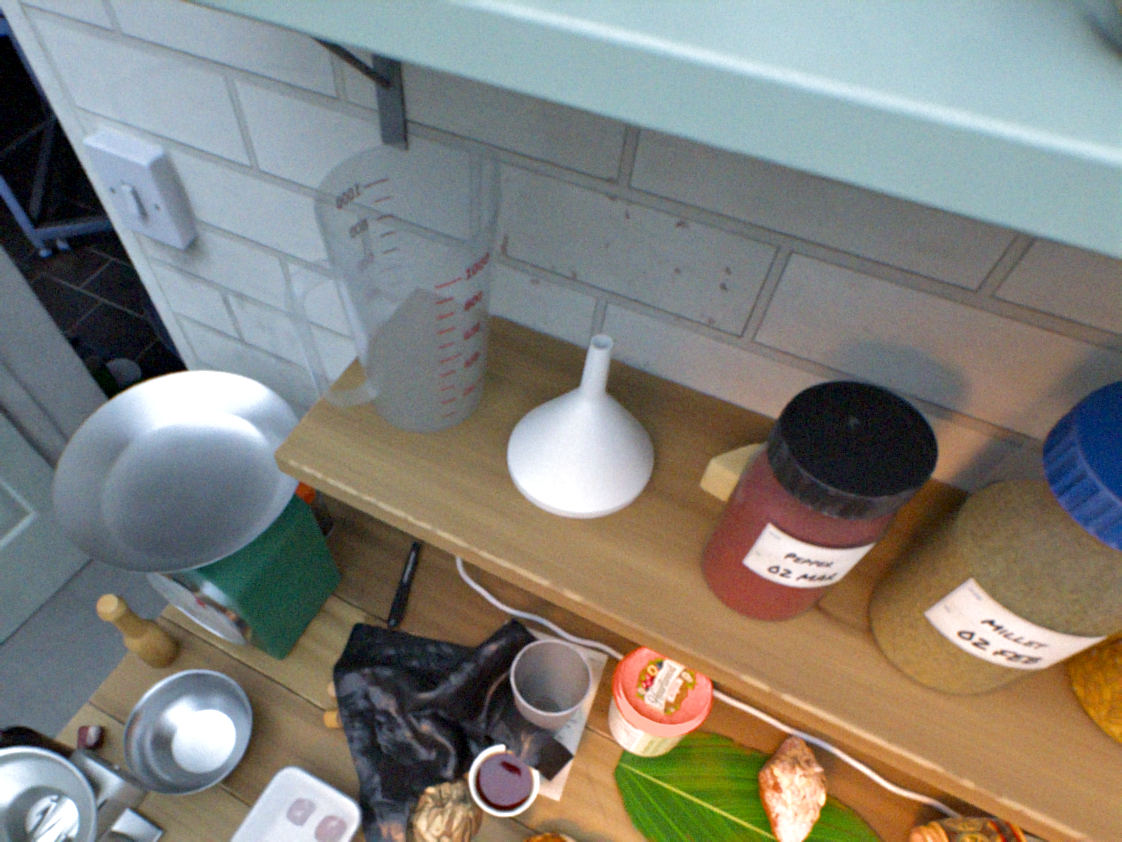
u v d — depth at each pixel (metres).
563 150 0.428
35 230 2.550
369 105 0.472
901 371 0.431
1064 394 0.393
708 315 0.468
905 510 0.466
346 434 0.514
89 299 2.538
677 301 0.472
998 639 0.343
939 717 0.403
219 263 0.706
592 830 0.788
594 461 0.450
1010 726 0.399
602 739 0.834
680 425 0.506
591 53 0.188
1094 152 0.153
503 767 0.780
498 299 0.553
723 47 0.176
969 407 0.427
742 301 0.447
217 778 0.817
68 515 0.671
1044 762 0.389
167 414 0.753
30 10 0.561
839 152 0.177
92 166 0.683
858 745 0.412
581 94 0.198
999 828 0.692
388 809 0.783
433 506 0.482
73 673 1.871
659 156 0.402
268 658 0.899
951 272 0.372
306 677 0.885
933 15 0.179
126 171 0.626
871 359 0.434
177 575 0.750
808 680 0.416
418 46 0.211
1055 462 0.289
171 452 0.749
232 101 0.530
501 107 0.426
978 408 0.424
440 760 0.812
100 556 0.645
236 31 0.479
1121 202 0.157
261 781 0.827
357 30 0.216
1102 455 0.277
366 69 0.422
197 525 0.705
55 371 1.698
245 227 0.640
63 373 1.719
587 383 0.422
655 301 0.480
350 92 0.471
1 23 2.011
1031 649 0.339
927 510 0.466
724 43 0.176
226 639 0.885
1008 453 0.438
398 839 0.772
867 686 0.413
